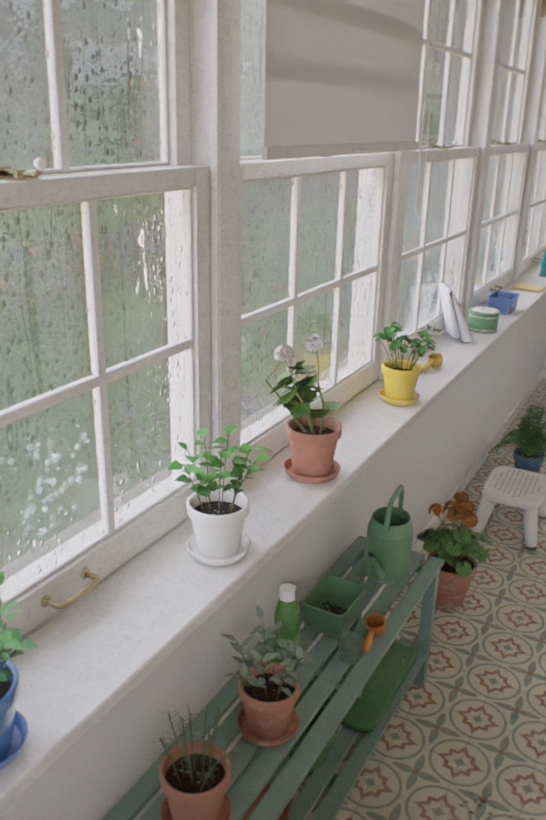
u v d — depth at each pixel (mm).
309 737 1664
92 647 1237
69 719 1087
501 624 2811
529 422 3849
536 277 4309
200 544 1473
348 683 1829
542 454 3901
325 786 1934
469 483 3908
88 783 1417
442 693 2463
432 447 3163
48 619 1304
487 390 3926
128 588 1395
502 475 3501
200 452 1516
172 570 1454
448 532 2900
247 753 1618
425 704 2415
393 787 2106
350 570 2534
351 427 2148
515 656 2641
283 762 1996
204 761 1407
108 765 1466
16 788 980
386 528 2165
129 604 1350
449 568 2867
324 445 1774
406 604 2135
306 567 2178
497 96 14992
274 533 1593
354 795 2078
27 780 997
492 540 3379
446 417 3273
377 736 2088
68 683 1156
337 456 1962
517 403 4822
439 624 2805
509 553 3279
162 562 1480
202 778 1356
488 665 2595
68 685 1152
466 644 2699
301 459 1799
